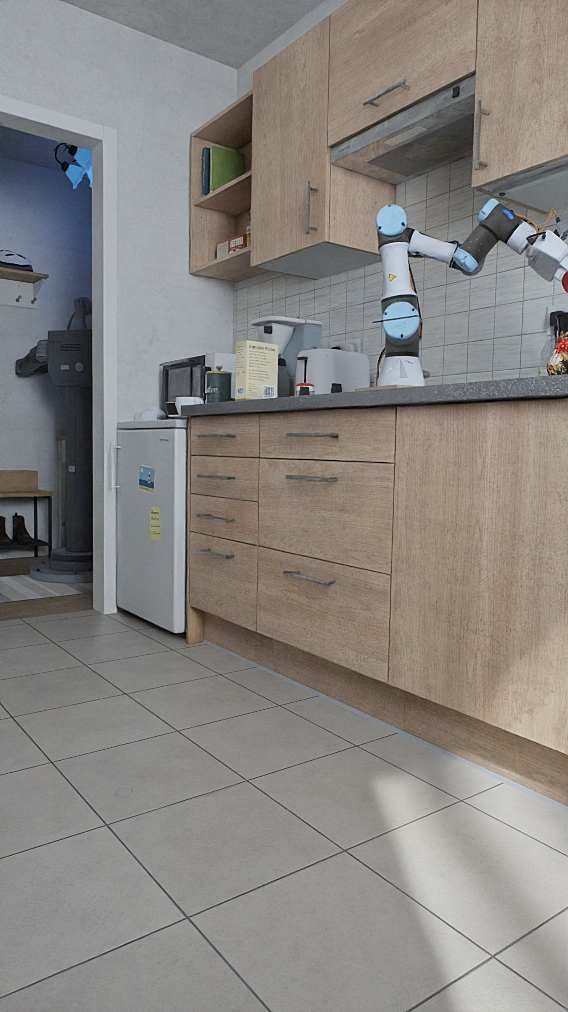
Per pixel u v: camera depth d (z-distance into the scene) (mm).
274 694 2140
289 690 2178
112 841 1332
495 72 1775
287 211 2492
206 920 1115
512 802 1507
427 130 2064
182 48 3147
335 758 1706
